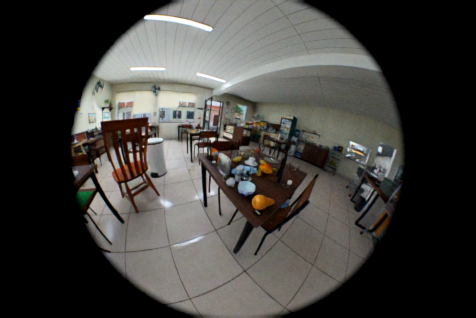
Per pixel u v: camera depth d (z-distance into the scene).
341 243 0.444
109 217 0.327
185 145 3.387
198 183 1.515
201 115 4.536
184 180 1.500
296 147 4.018
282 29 0.542
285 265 0.446
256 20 0.479
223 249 0.617
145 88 2.323
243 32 0.766
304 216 1.031
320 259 0.388
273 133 4.867
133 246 0.291
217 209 1.091
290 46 0.856
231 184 0.467
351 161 2.219
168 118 3.615
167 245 0.490
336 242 0.494
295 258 0.494
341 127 2.465
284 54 1.130
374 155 1.300
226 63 1.866
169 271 0.276
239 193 0.447
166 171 1.572
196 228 0.774
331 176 2.487
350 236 0.460
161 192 1.088
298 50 0.876
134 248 0.281
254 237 0.775
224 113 5.255
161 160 1.390
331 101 2.176
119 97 1.623
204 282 0.287
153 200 0.906
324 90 1.798
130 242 0.303
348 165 2.336
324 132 3.153
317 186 1.834
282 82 2.411
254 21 0.503
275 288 0.247
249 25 0.597
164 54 1.084
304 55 0.934
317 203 1.272
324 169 3.115
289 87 2.603
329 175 2.557
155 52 0.892
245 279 0.353
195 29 0.624
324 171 2.887
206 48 1.208
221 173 0.600
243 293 0.231
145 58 0.930
